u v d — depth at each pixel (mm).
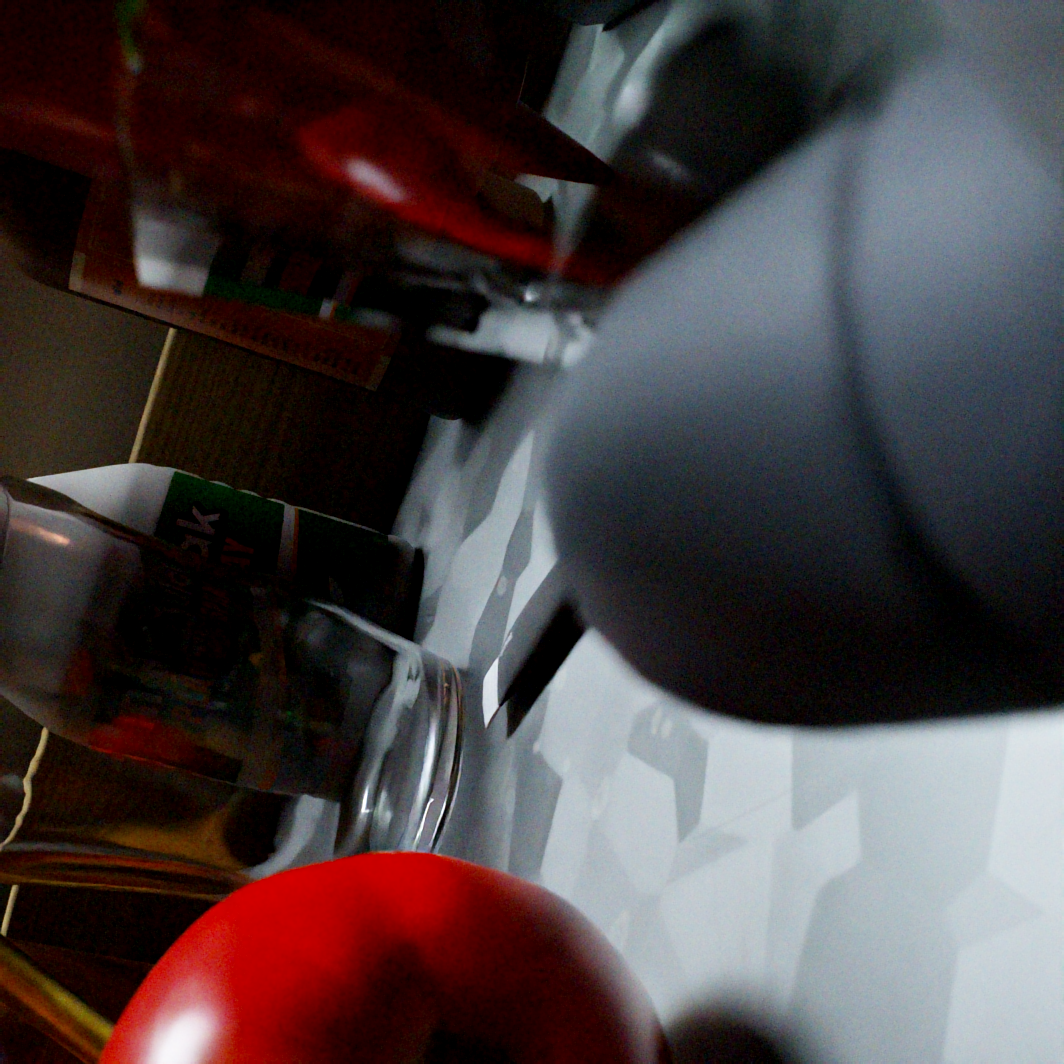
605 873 153
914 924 94
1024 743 89
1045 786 85
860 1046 95
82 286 277
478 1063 93
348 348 291
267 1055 85
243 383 354
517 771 197
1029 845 85
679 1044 122
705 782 135
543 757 187
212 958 96
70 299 385
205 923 103
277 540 296
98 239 266
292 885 103
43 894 383
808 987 105
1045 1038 77
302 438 364
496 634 232
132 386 398
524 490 244
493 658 230
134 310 283
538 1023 95
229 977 92
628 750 158
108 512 282
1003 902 85
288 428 362
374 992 92
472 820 212
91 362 392
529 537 231
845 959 101
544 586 189
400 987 93
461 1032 93
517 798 193
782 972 109
